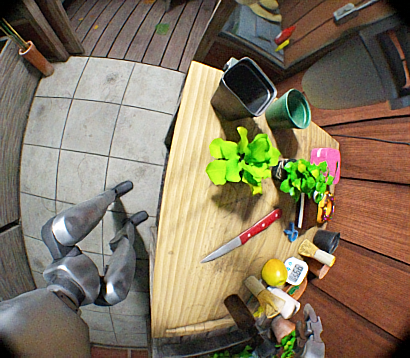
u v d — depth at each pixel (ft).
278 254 1.139
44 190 2.401
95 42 2.328
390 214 0.754
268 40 2.129
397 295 0.416
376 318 0.489
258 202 0.989
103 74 2.574
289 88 2.281
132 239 2.241
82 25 2.052
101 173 2.860
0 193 1.518
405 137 0.623
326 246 1.115
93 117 2.658
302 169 0.684
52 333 0.275
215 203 0.885
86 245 2.841
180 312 0.898
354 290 0.866
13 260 1.679
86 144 2.680
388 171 0.822
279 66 2.170
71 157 2.589
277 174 0.919
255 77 0.658
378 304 0.551
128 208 3.124
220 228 0.914
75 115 2.504
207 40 1.862
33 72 1.677
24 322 0.192
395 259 0.594
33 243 2.300
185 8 2.871
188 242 0.856
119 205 3.053
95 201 1.388
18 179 2.091
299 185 0.711
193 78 0.762
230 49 2.065
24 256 2.125
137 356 3.063
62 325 0.363
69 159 2.576
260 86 0.689
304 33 1.736
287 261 1.156
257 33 2.060
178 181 0.802
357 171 1.176
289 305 0.861
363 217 1.037
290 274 1.106
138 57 2.780
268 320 1.319
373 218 0.925
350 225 1.166
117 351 2.987
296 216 1.128
